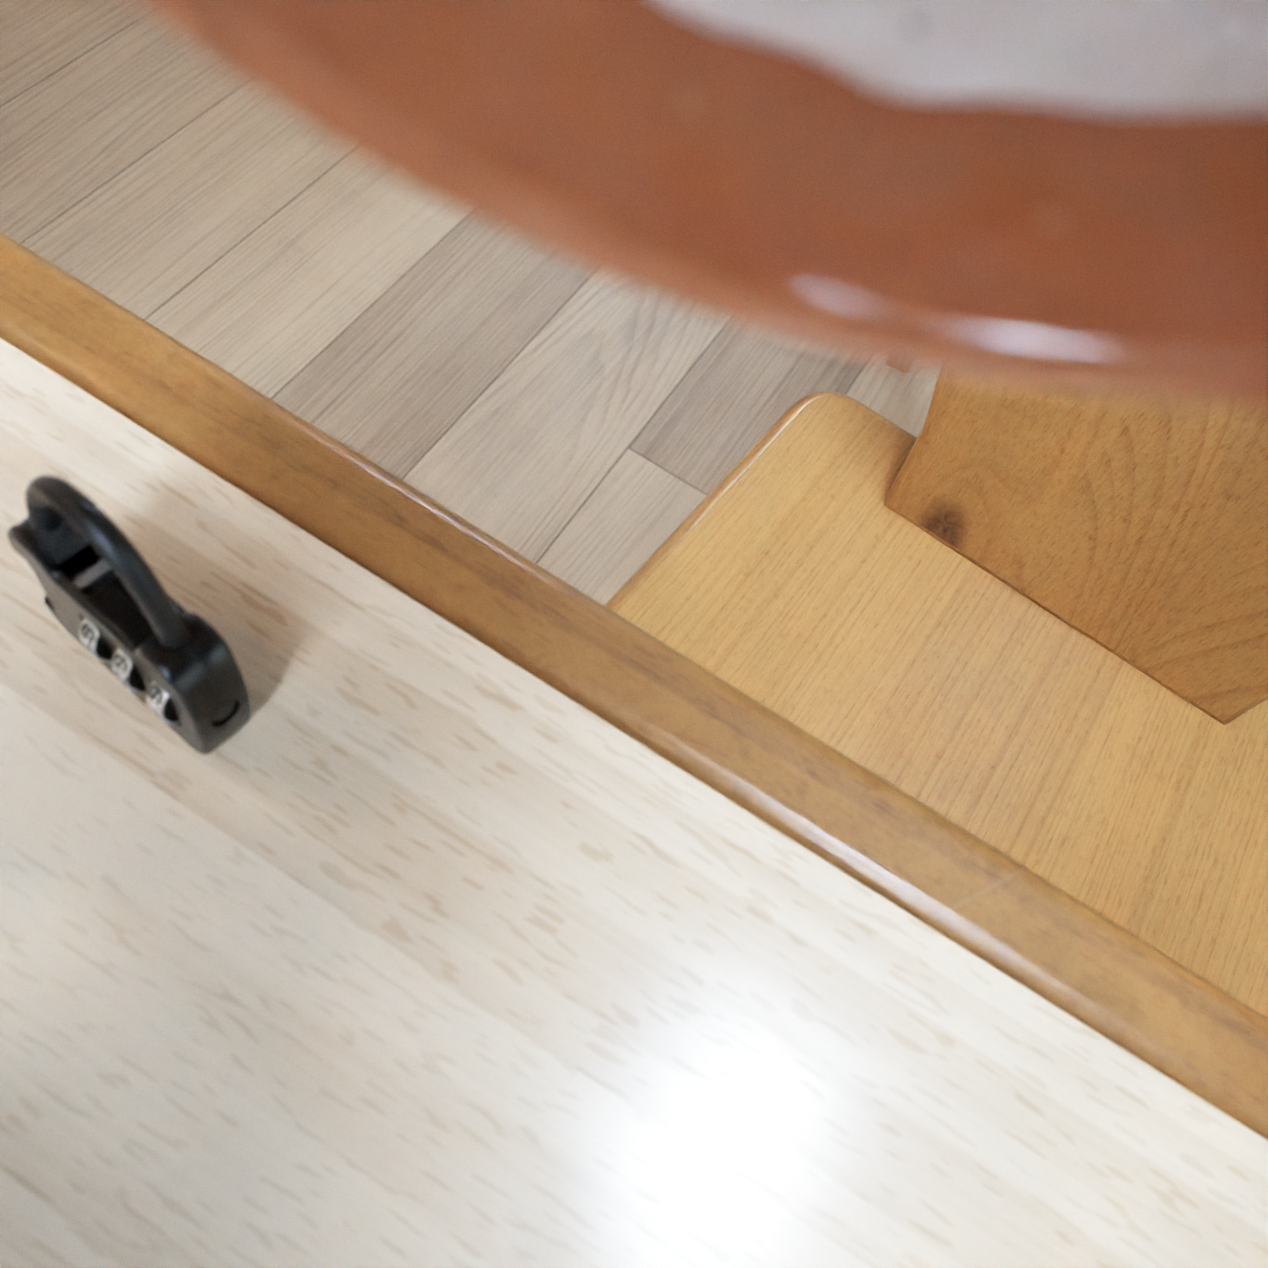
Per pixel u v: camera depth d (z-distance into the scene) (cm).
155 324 113.8
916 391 129.0
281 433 21.5
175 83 130.0
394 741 19.0
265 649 19.4
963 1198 17.3
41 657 18.6
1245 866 55.1
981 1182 17.4
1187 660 57.4
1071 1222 17.4
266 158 127.2
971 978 19.0
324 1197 15.7
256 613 19.6
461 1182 16.1
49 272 22.3
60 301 22.0
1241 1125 18.6
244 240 121.0
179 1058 16.2
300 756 18.6
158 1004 16.5
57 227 117.2
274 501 20.9
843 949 18.8
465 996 17.3
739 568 57.8
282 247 121.5
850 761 20.6
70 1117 15.6
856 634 57.2
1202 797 56.5
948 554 60.7
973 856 20.0
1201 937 52.9
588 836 18.9
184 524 20.2
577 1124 16.8
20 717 18.1
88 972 16.5
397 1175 16.0
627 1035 17.5
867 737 54.6
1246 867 55.1
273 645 19.4
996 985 19.0
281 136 129.2
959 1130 17.8
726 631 55.9
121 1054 16.1
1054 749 56.2
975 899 19.7
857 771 20.5
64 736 18.0
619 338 124.4
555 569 109.0
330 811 18.3
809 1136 17.3
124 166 122.8
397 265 123.4
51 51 128.8
